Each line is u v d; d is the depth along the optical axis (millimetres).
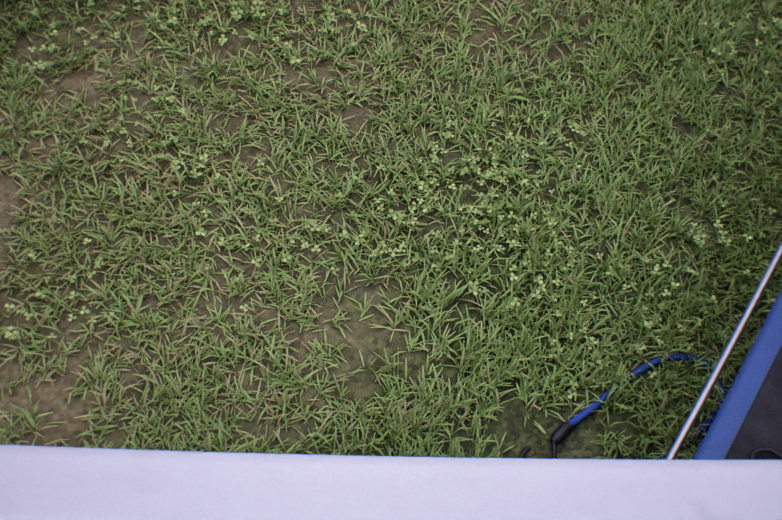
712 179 1548
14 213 1489
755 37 1710
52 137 1566
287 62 1652
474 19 1692
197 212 1495
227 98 1599
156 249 1471
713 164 1541
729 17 1704
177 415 1345
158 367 1375
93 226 1488
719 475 58
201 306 1427
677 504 56
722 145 1593
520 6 1723
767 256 1493
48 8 1697
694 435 1341
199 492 56
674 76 1661
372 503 55
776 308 1224
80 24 1684
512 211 1497
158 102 1585
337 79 1637
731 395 1166
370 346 1403
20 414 1329
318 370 1373
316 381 1375
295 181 1536
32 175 1528
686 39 1703
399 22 1683
